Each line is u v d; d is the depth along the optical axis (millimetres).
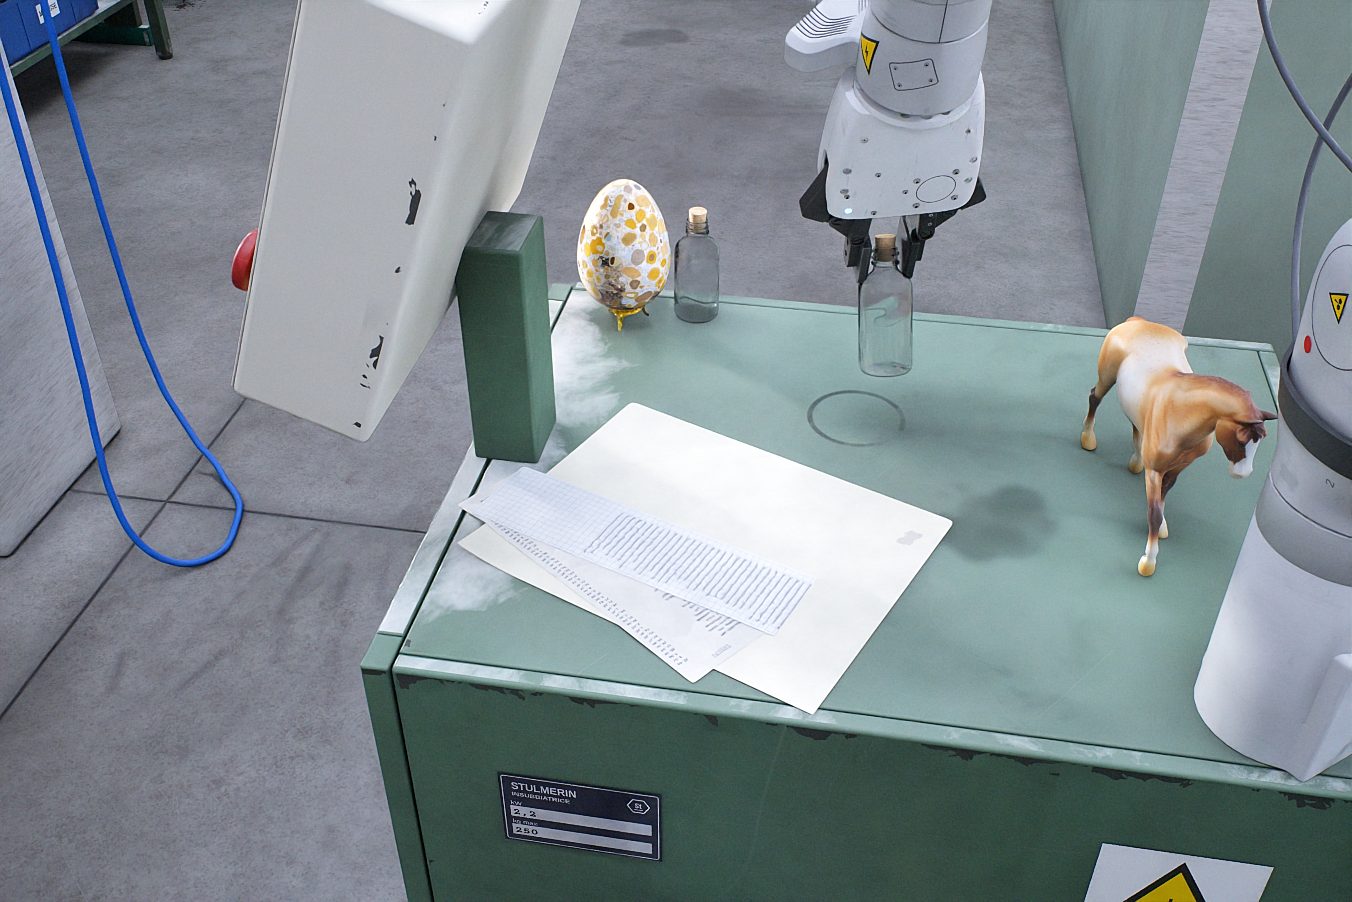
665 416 1041
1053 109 3903
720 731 804
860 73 795
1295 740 744
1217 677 768
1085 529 932
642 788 850
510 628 852
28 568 2269
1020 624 855
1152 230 2524
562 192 3451
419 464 2507
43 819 1847
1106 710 796
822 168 880
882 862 852
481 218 917
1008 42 4359
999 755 773
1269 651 723
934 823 820
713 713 796
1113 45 3224
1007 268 3125
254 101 3946
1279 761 757
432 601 872
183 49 4300
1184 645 840
